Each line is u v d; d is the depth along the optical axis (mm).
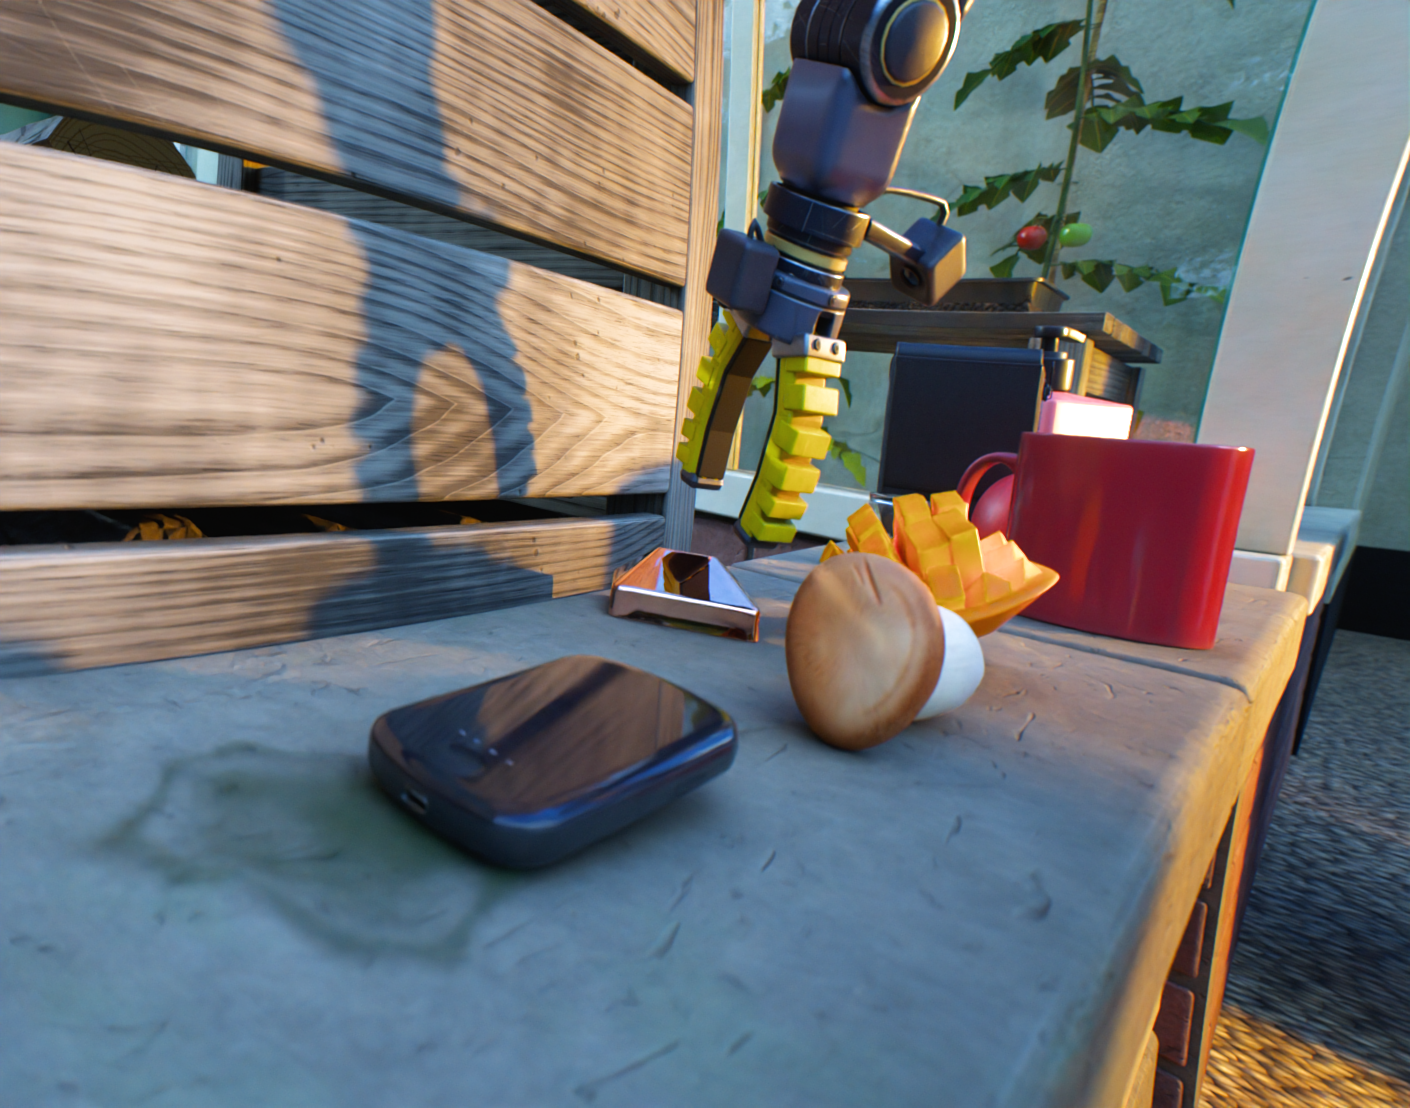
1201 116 1783
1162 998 779
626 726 225
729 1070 132
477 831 195
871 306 1161
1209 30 1951
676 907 180
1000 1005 150
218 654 340
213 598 355
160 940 168
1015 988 155
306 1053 139
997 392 671
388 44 378
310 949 168
